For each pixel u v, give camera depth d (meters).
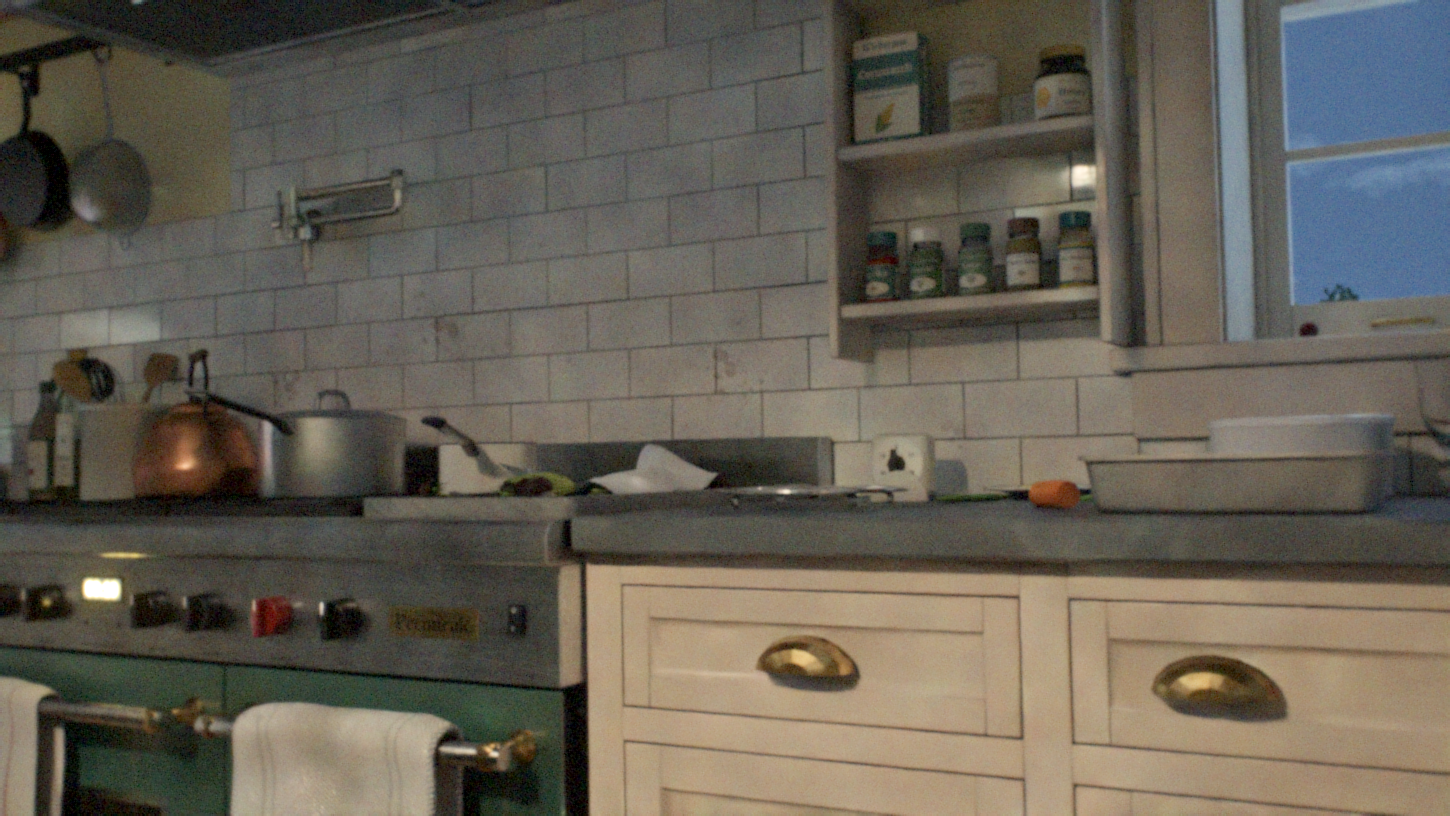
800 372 1.908
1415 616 0.977
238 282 2.460
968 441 1.786
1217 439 1.446
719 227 1.978
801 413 1.905
